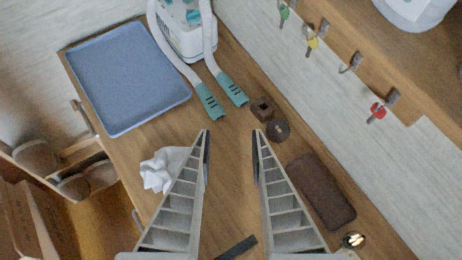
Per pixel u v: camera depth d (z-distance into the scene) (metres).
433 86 0.282
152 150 0.722
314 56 0.578
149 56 0.830
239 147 0.729
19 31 0.743
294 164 0.707
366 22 0.312
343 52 0.491
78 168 1.339
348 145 0.619
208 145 0.188
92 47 0.839
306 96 0.665
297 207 0.148
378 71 0.450
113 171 1.333
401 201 0.563
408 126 0.452
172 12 0.756
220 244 0.639
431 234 0.536
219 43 0.857
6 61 0.784
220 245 0.638
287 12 0.529
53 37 0.803
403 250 0.608
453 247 0.507
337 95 0.574
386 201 0.600
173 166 0.672
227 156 0.719
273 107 0.743
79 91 0.785
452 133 0.273
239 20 0.758
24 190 1.334
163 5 0.764
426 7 0.277
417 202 0.528
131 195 0.677
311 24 0.524
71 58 0.822
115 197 1.586
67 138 1.145
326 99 0.609
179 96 0.779
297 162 0.709
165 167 0.661
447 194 0.465
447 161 0.437
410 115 0.438
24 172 1.448
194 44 0.760
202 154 0.176
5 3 0.679
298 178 0.696
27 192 1.331
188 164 0.176
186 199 0.149
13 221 1.114
